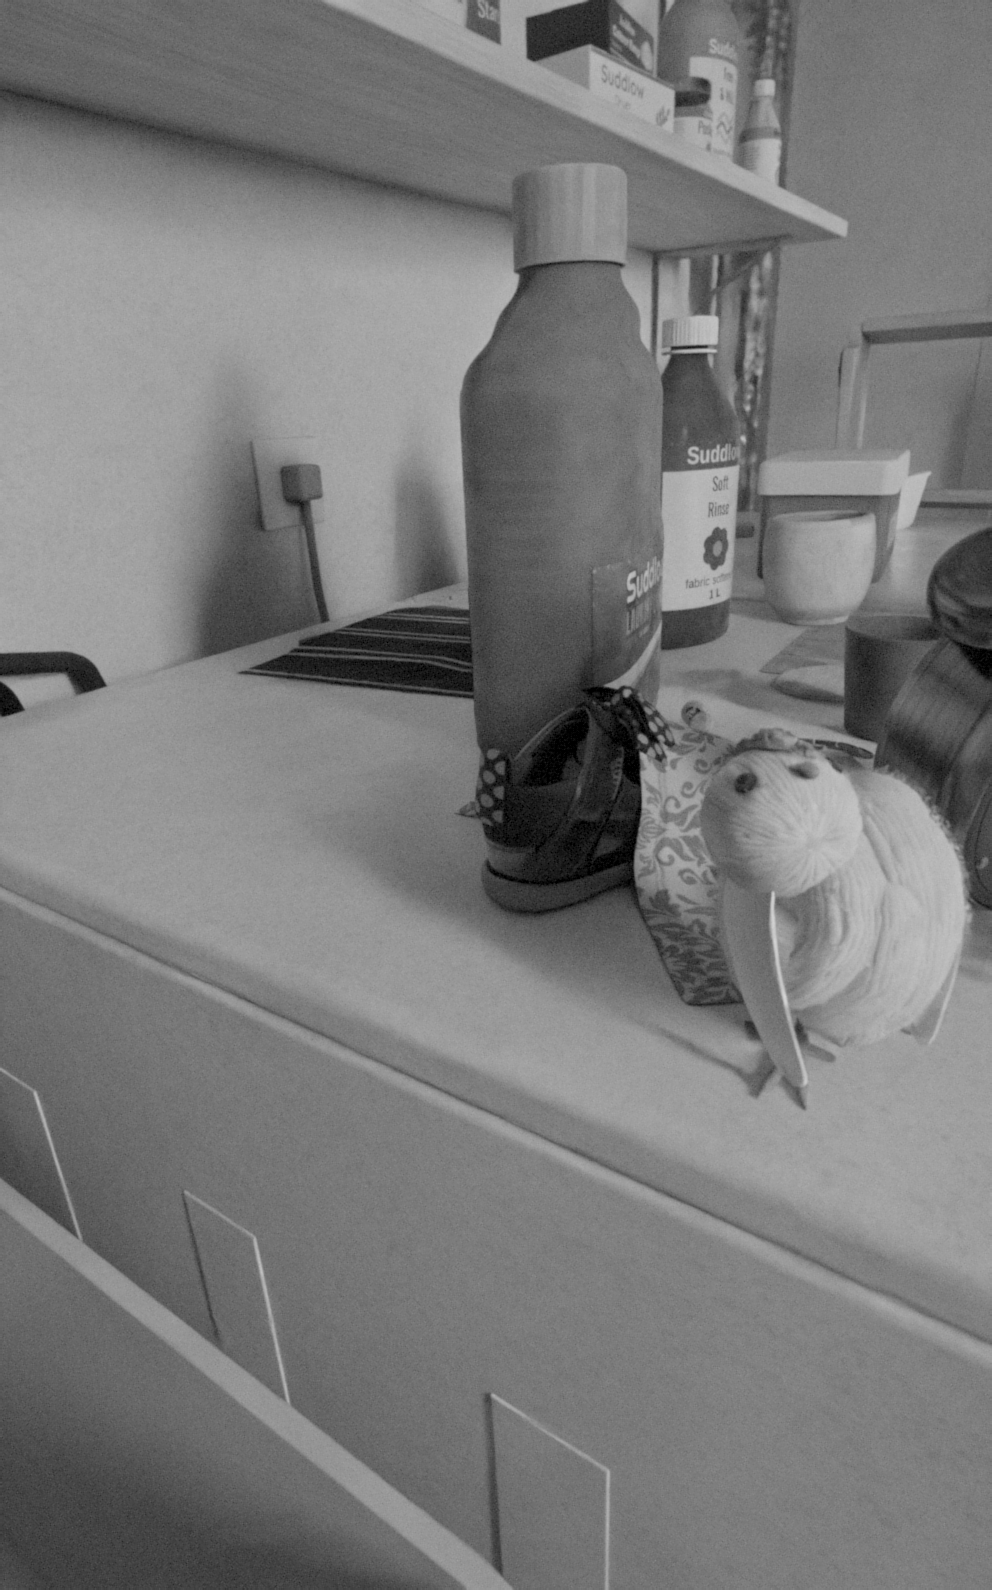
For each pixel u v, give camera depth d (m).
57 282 0.671
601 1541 0.328
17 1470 0.459
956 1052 0.266
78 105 0.650
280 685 0.660
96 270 0.694
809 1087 0.255
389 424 0.995
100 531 0.737
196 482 0.804
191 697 0.641
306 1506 0.274
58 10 0.500
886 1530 0.245
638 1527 0.313
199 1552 0.341
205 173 0.754
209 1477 0.312
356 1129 0.326
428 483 1.069
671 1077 0.261
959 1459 0.222
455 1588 0.237
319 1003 0.312
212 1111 0.386
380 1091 0.309
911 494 1.227
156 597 0.792
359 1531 0.259
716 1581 0.298
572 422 0.410
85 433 0.711
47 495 0.695
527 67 0.661
